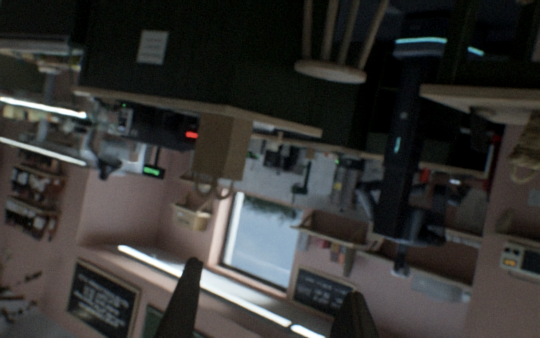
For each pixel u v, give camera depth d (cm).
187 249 702.0
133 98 301.8
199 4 279.1
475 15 163.2
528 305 339.3
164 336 10.6
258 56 264.1
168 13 295.2
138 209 723.3
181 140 302.4
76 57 388.8
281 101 277.2
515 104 151.8
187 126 301.8
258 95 267.5
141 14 311.3
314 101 290.5
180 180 693.4
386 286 515.8
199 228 674.9
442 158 445.0
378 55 499.9
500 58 430.5
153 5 304.8
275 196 614.6
